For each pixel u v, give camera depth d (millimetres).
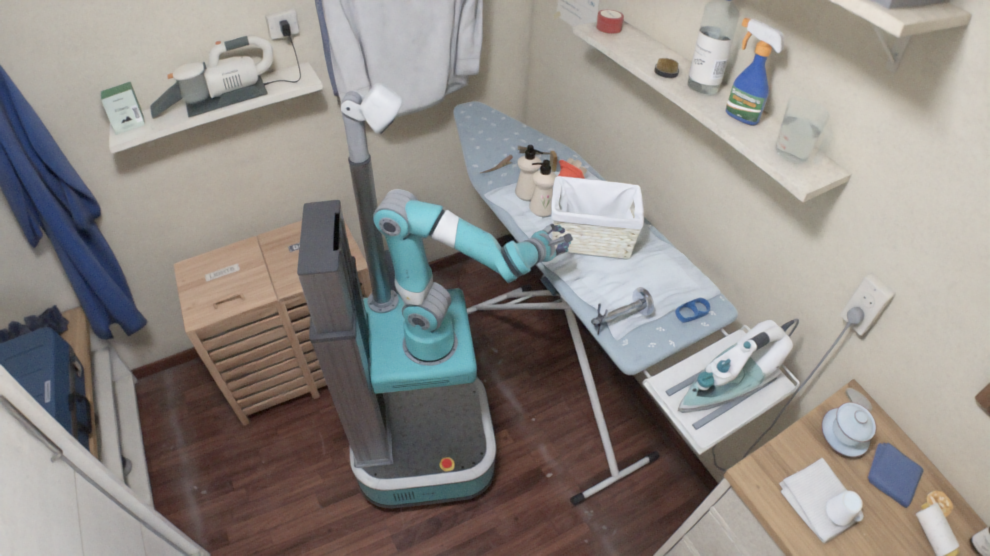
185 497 1908
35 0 1215
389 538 1846
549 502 1942
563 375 2311
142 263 1920
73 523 1027
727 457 1816
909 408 1108
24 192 1427
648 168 1730
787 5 1082
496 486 1985
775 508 1031
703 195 1548
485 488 1896
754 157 1128
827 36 1026
